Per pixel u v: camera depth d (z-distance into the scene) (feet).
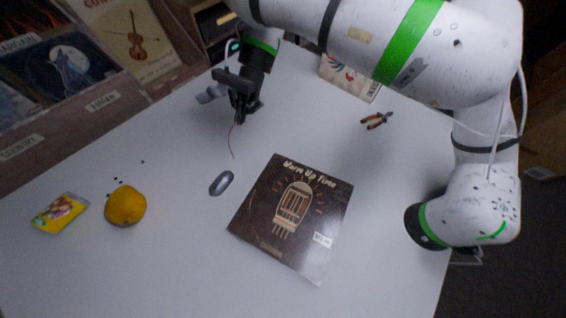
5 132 2.304
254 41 1.541
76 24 2.875
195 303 1.648
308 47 7.830
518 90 5.752
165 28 4.497
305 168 2.154
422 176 2.341
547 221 4.452
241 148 2.470
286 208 1.916
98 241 1.870
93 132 3.055
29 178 2.729
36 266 1.748
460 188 1.540
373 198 2.179
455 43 0.743
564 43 4.654
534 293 3.718
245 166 2.339
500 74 0.731
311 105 2.901
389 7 0.806
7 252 1.797
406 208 2.127
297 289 1.721
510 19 0.754
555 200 4.726
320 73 3.163
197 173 2.273
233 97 1.884
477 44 0.721
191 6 3.560
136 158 2.351
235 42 4.859
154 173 2.256
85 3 3.396
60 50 2.691
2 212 1.979
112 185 2.165
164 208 2.052
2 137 2.306
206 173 2.276
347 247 1.910
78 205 1.886
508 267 3.939
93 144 2.435
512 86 5.776
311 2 0.960
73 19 2.880
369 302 1.687
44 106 2.544
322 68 3.067
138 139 2.494
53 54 2.659
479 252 1.772
